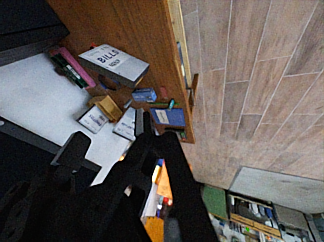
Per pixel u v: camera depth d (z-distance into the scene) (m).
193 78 0.957
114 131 0.408
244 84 0.940
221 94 1.083
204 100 1.207
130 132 0.429
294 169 1.624
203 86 1.082
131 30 0.254
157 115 0.465
